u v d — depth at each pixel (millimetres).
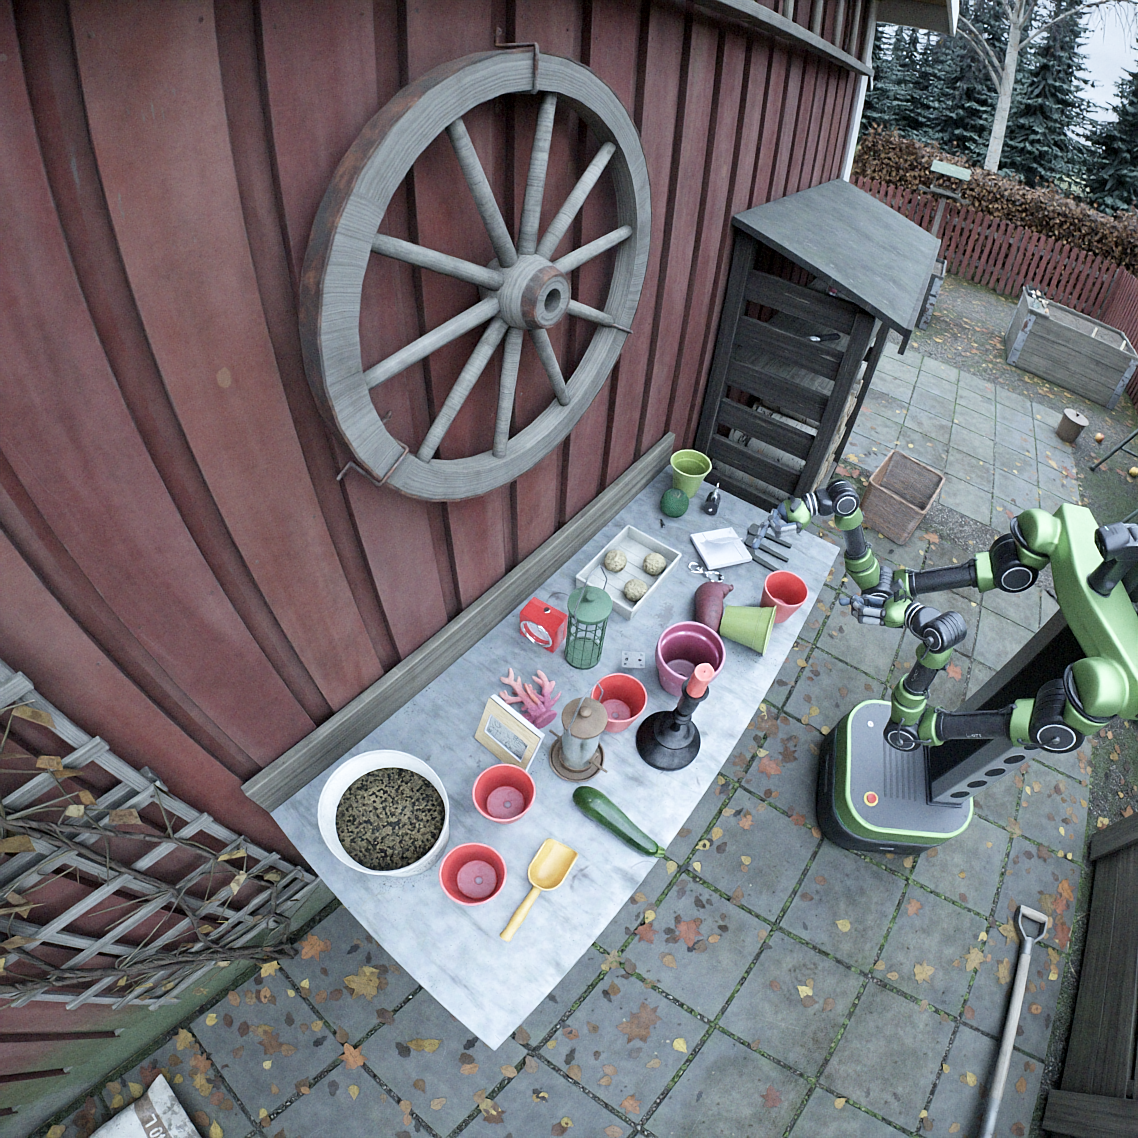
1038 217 5469
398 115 479
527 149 723
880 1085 702
